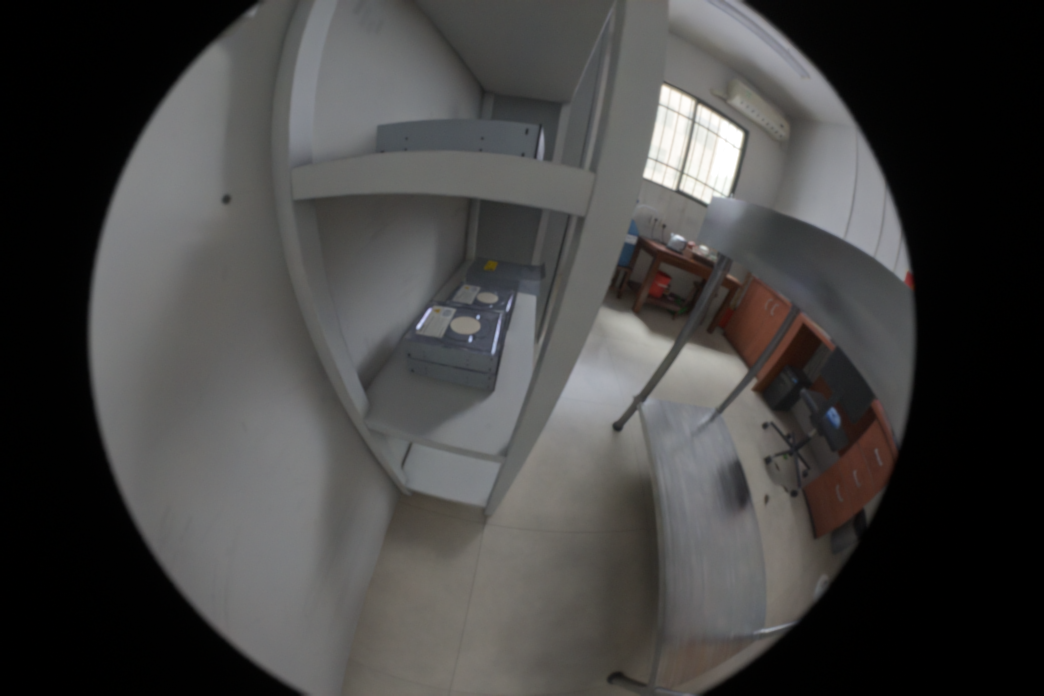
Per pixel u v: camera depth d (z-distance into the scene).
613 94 0.081
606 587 0.431
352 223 0.276
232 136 0.065
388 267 0.409
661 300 1.912
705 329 1.962
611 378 1.222
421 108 0.314
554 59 0.293
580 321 0.174
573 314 0.172
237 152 0.079
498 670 0.207
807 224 0.164
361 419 0.335
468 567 0.484
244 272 0.134
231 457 0.120
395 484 0.591
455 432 0.353
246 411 0.148
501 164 0.120
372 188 0.134
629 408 0.874
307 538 0.209
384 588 0.376
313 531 0.227
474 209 0.823
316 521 0.240
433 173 0.126
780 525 0.407
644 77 0.069
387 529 0.530
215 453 0.101
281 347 0.198
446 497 0.565
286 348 0.206
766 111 0.649
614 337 1.556
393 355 0.465
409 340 0.387
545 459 0.818
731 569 0.263
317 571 0.204
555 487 0.729
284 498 0.185
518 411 0.403
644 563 0.482
